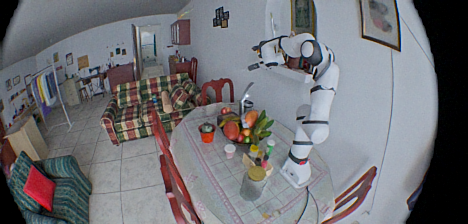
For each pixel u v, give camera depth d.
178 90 2.095
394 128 0.309
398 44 0.199
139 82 2.347
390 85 0.325
